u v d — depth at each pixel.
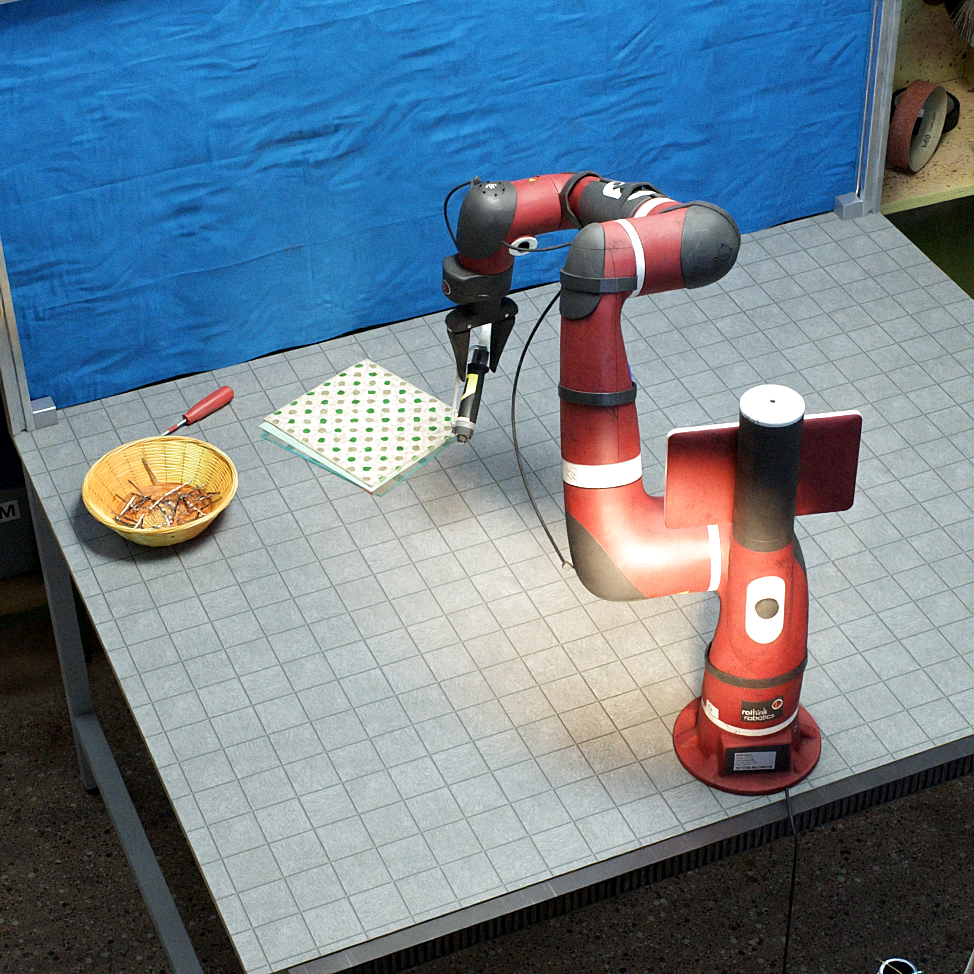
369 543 3.592
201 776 3.204
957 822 4.285
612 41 3.898
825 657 3.370
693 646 3.393
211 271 3.845
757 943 4.068
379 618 3.455
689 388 3.896
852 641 3.395
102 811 4.347
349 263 3.959
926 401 3.855
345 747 3.243
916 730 3.248
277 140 3.754
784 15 4.012
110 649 3.412
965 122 4.834
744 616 3.028
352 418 3.836
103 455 3.781
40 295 3.742
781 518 2.927
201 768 3.216
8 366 3.742
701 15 3.941
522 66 3.858
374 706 3.307
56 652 4.697
